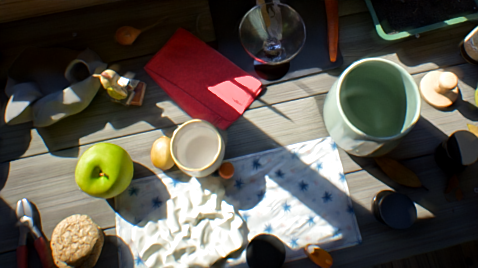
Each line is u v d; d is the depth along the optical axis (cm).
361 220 82.1
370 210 82.8
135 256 79.7
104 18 98.7
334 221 81.9
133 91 88.9
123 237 81.0
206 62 93.5
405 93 81.9
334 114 77.1
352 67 77.1
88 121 89.6
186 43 95.1
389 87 87.5
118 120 89.6
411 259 158.2
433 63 94.3
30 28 97.8
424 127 88.9
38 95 86.5
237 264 79.2
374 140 72.4
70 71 88.3
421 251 80.0
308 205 83.0
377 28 91.5
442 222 81.9
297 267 79.1
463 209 82.8
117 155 78.8
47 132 88.7
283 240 80.7
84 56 90.0
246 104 90.4
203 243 79.9
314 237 80.9
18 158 86.8
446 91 90.1
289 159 86.4
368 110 89.2
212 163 78.0
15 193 84.1
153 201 83.4
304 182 84.7
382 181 84.8
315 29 97.0
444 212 82.6
